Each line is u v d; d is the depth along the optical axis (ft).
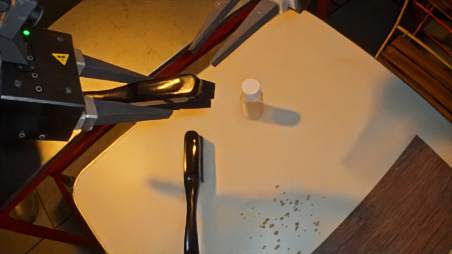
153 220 1.622
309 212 1.540
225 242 1.531
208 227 1.574
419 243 1.371
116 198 1.697
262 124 1.776
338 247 1.439
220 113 1.838
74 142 1.987
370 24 4.943
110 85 2.085
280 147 1.706
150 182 1.714
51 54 0.784
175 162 1.746
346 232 1.465
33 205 4.112
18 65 0.677
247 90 1.562
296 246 1.477
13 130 0.683
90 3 2.514
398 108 1.706
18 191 1.853
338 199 1.546
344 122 1.717
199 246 1.537
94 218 1.661
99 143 4.628
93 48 2.262
